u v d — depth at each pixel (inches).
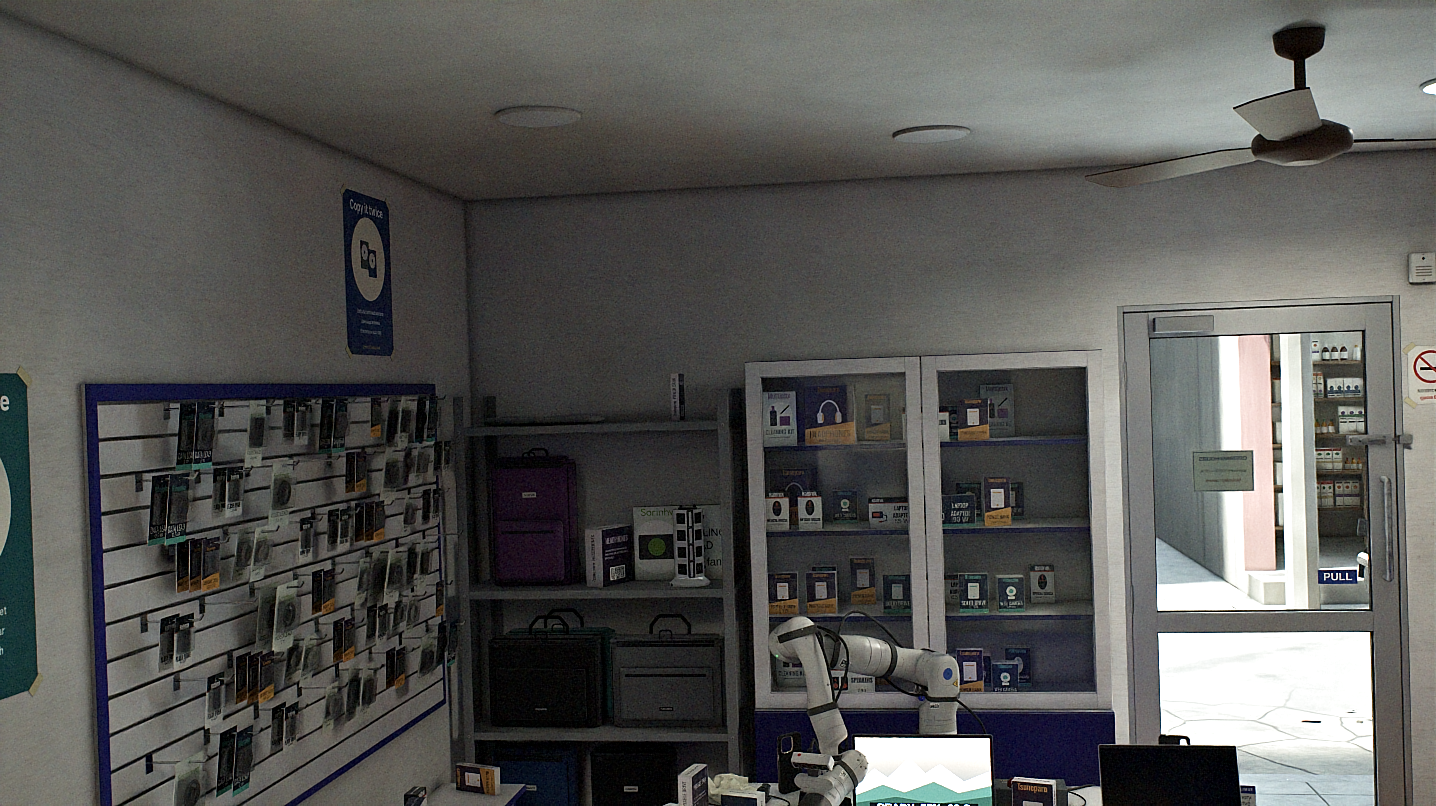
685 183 193.64
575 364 201.52
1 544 98.48
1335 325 186.39
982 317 192.81
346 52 115.03
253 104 133.79
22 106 102.39
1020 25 113.30
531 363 202.49
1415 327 184.45
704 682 186.81
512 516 192.51
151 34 107.56
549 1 102.05
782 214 196.72
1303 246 186.39
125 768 111.55
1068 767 176.58
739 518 198.14
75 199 108.55
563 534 191.83
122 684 111.50
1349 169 185.37
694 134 156.85
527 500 192.23
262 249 139.62
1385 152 184.67
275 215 142.71
